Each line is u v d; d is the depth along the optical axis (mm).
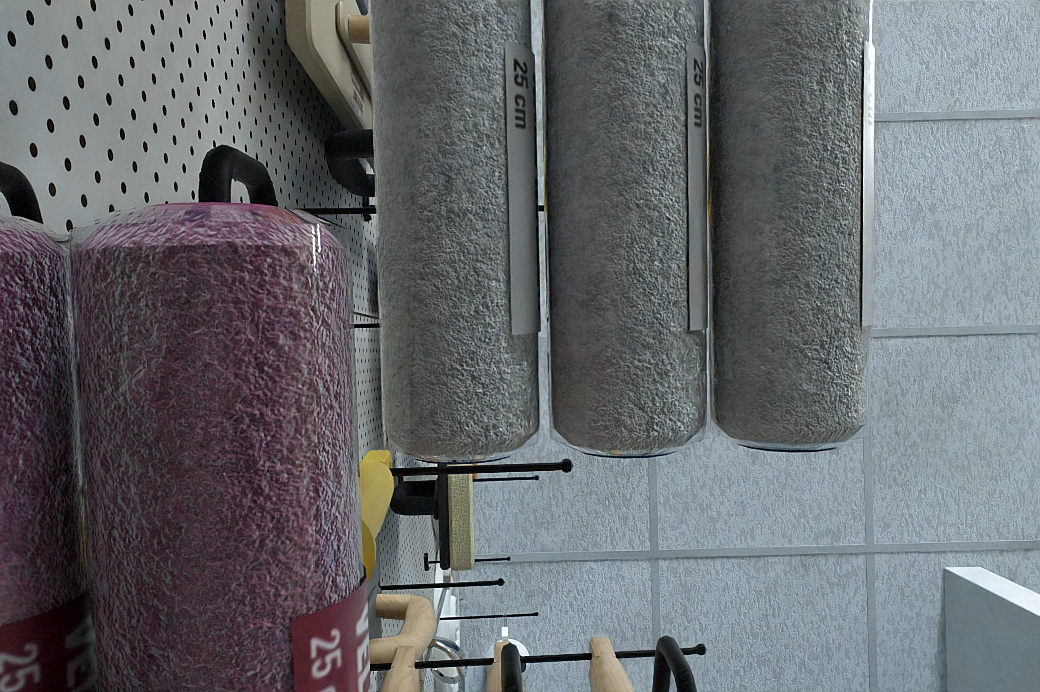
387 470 468
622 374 330
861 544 2398
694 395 342
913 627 2399
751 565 2400
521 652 2352
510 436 333
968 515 2400
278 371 190
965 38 2400
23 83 319
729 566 2400
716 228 356
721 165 349
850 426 341
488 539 2400
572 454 2399
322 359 200
